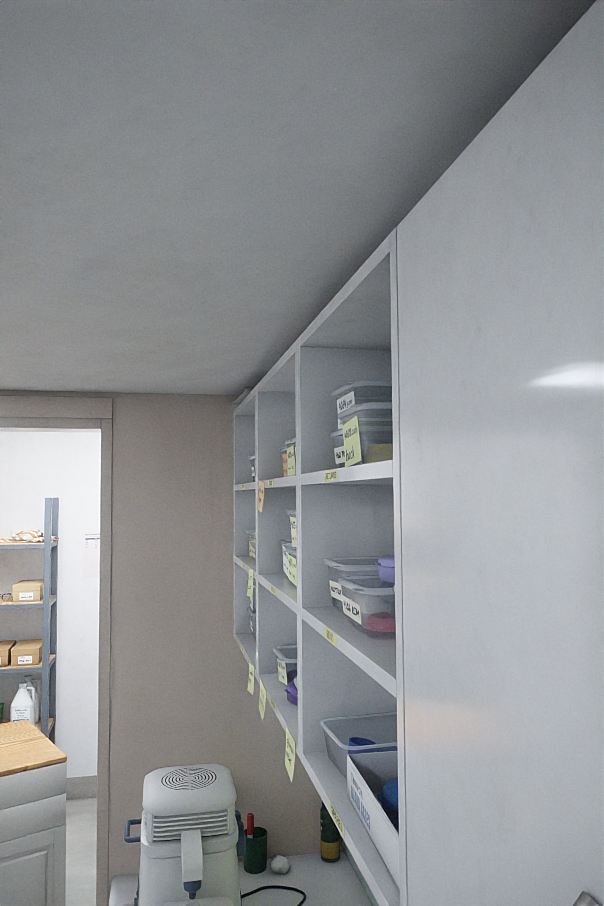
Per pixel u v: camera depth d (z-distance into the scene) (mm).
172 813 1401
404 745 574
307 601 987
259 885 1728
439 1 394
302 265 844
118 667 1811
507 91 483
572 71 344
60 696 4267
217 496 1891
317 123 522
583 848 331
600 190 321
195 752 1837
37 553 4292
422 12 403
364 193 644
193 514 1875
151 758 1814
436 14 405
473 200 451
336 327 893
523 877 385
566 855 345
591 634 326
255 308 1036
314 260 826
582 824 332
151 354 1365
